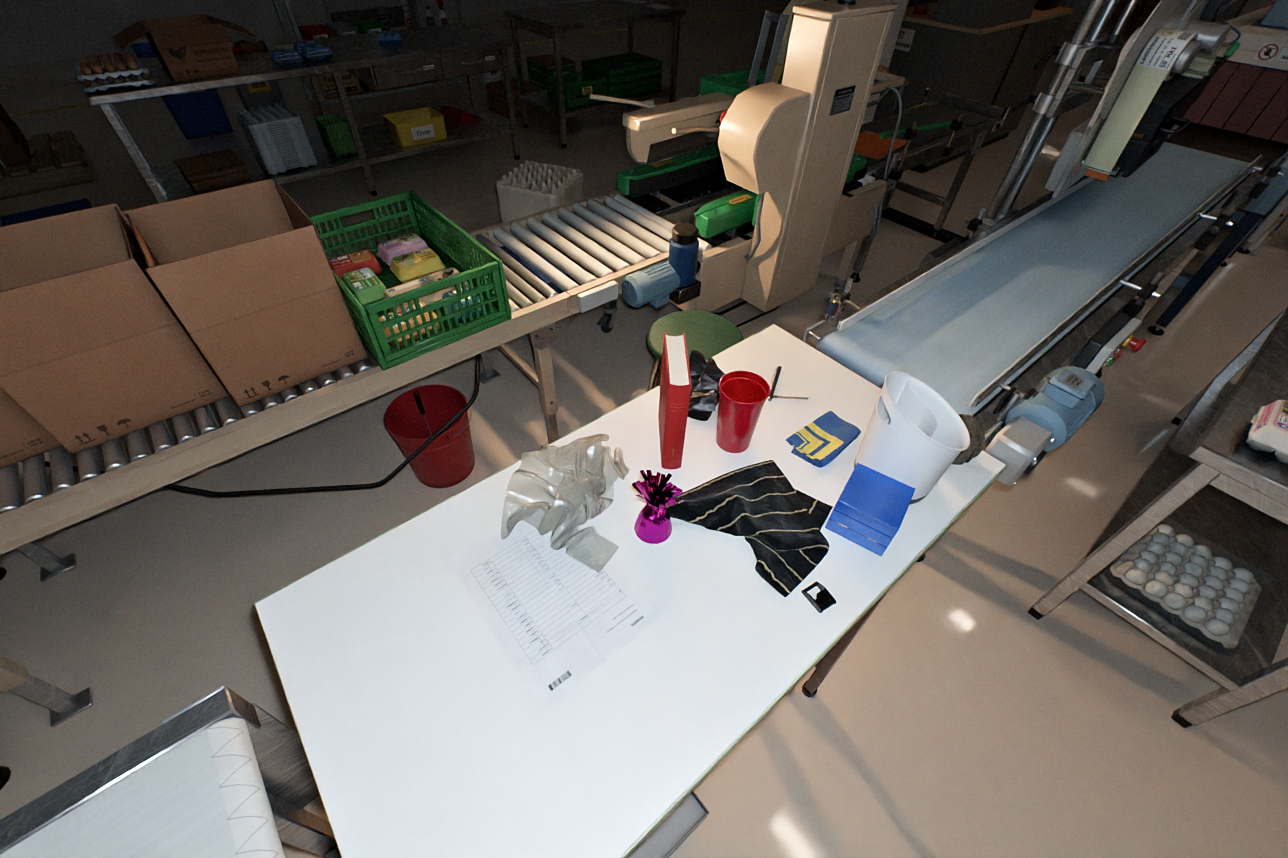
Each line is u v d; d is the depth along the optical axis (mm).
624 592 863
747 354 1297
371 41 3669
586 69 4708
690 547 923
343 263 1715
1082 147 1581
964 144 3057
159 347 1242
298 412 1439
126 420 1284
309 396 1420
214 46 2930
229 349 1282
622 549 918
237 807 635
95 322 1143
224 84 2996
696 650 802
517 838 642
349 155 3719
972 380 1217
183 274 1141
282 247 1230
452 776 684
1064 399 1078
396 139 3858
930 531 957
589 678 771
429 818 654
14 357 1095
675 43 4666
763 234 2026
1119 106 1515
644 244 2019
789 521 947
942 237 3542
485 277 1521
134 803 633
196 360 1305
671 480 1024
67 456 1265
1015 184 1927
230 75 3026
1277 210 3332
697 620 834
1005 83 4308
